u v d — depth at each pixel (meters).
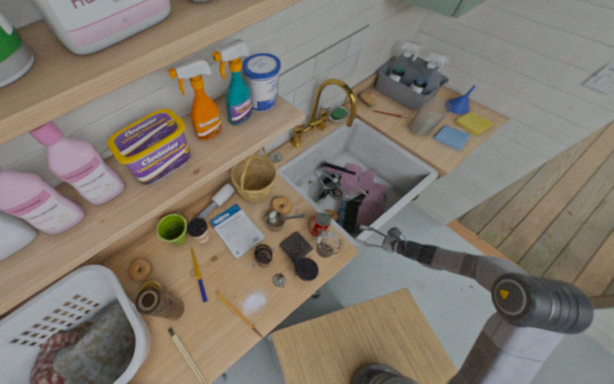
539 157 1.258
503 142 1.343
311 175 1.474
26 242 0.602
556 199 1.996
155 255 1.036
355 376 0.839
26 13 0.438
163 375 0.828
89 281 0.815
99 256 0.996
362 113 1.348
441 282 1.755
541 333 0.380
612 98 0.982
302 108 1.174
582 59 0.987
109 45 0.384
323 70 1.068
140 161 0.587
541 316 0.363
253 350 1.634
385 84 1.360
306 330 0.940
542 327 0.374
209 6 0.429
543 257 1.789
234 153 0.705
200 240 1.007
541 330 0.379
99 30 0.361
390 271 1.816
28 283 0.561
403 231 1.956
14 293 0.552
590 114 1.049
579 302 0.357
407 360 0.873
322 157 1.422
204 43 0.411
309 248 0.992
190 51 0.406
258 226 1.067
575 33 0.967
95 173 0.574
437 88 1.251
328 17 0.891
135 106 0.679
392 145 1.253
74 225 0.627
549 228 1.887
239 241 1.033
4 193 0.472
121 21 0.372
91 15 0.345
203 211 1.080
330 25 0.925
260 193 1.026
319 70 1.050
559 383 1.445
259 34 0.763
